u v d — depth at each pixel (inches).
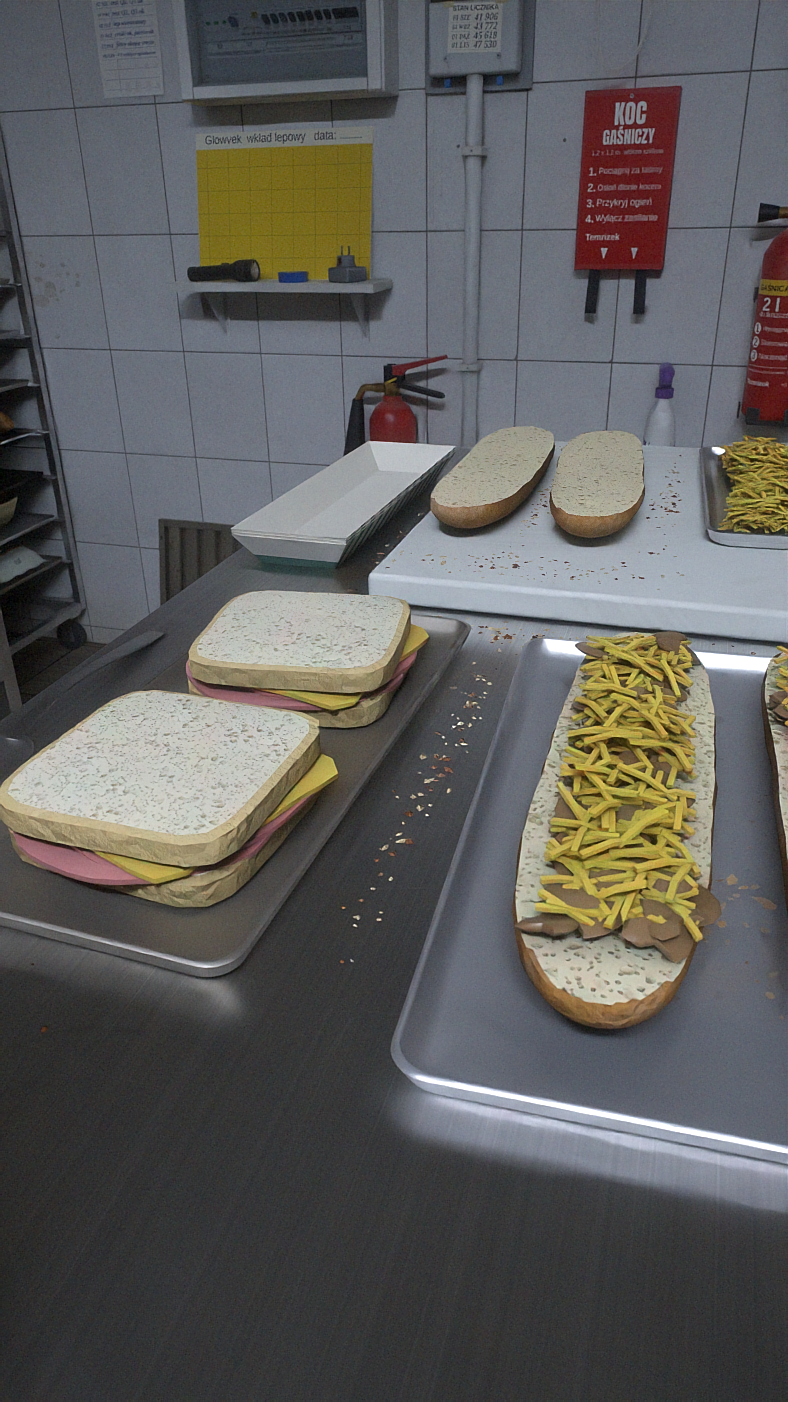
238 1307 8.78
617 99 68.68
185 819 13.38
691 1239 9.27
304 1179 9.92
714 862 14.30
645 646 17.93
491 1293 8.85
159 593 102.40
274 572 26.23
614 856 11.98
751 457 29.28
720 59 67.21
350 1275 9.02
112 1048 11.51
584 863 12.01
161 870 13.25
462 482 27.36
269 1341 8.52
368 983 12.39
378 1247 9.26
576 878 11.85
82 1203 9.73
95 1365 8.37
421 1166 10.03
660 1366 8.27
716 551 24.70
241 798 13.81
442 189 76.34
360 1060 11.28
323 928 13.34
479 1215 9.53
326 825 14.73
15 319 92.98
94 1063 11.32
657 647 17.71
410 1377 8.23
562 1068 10.97
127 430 94.72
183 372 90.15
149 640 21.94
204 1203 9.70
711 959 12.49
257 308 85.28
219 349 88.02
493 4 67.84
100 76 80.39
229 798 13.81
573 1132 10.36
